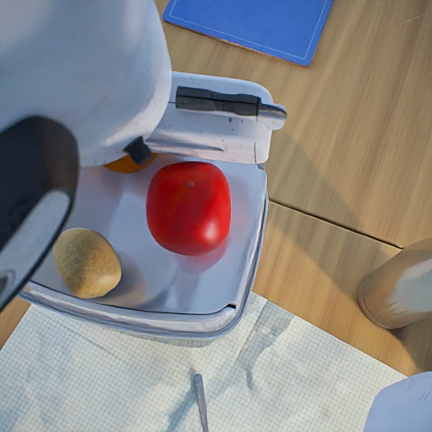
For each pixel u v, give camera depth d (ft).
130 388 2.066
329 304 2.182
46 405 2.041
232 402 2.059
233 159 1.166
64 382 2.067
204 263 1.291
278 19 2.563
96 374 2.079
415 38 2.572
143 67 0.692
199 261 1.293
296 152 2.380
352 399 2.072
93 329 2.129
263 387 2.078
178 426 2.029
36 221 0.543
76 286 1.196
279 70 2.503
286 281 2.206
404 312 1.823
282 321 2.155
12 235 0.493
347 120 2.433
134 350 2.109
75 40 0.462
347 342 2.138
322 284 2.206
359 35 2.570
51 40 0.436
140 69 0.686
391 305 1.855
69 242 1.201
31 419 2.025
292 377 2.091
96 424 2.025
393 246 2.267
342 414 2.054
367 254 2.248
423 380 1.032
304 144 2.393
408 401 0.976
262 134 1.012
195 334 1.414
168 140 1.036
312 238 2.264
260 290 2.193
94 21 0.468
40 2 0.395
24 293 1.435
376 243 2.263
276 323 2.152
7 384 2.061
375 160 2.377
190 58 2.512
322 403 2.065
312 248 2.251
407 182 2.349
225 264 1.291
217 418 2.041
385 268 1.867
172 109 0.980
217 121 0.979
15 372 2.075
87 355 2.099
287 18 2.566
